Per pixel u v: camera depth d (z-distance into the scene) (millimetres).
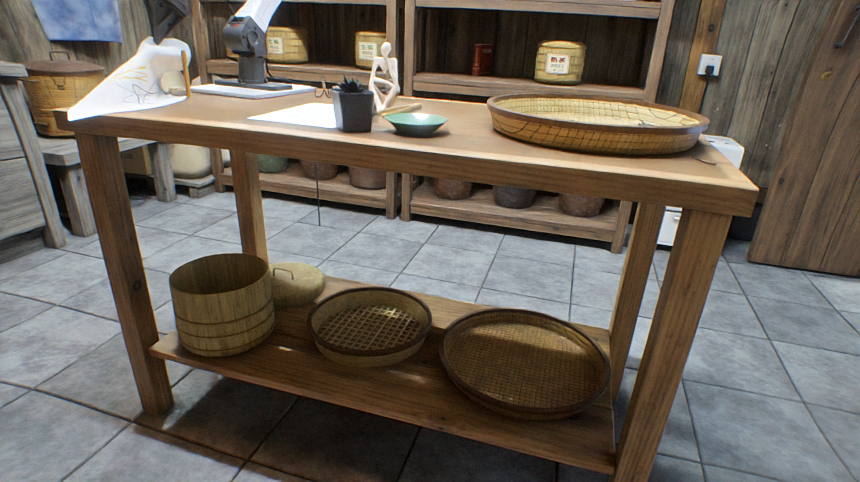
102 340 1489
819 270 2174
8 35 2304
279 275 1422
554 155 734
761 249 2206
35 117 2204
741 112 2290
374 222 2494
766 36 2145
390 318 1310
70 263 1932
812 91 1919
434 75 2317
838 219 2078
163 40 1020
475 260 2137
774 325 1753
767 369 1511
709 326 1732
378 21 2617
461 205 2461
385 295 1353
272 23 2782
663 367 775
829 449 1219
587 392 1069
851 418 1327
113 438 1149
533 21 2399
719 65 2213
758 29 2143
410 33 2153
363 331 1239
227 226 2353
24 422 1177
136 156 2696
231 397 1298
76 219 2127
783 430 1270
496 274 2022
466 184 2504
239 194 1441
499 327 1283
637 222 1146
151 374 1171
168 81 2820
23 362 1375
